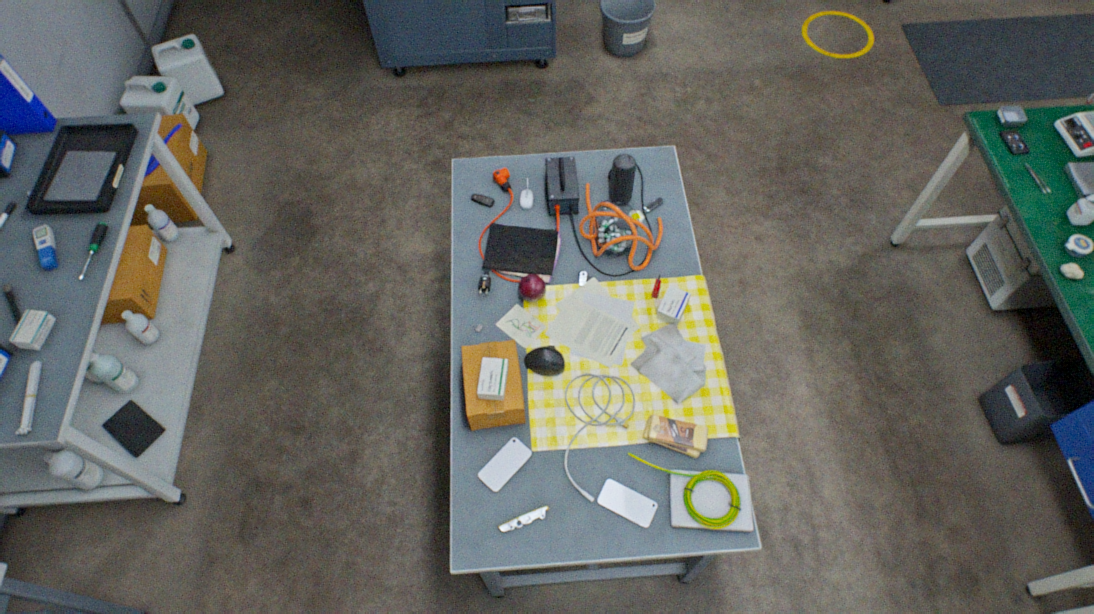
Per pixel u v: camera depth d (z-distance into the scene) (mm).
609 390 1888
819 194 3222
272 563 2414
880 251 3056
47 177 2299
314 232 3141
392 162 3350
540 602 2341
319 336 2869
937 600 2331
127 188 2279
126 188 2279
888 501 2501
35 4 2845
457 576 2386
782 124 3451
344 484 2553
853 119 3463
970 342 2823
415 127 3466
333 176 3309
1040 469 2554
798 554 2411
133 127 2376
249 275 3026
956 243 3073
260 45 3791
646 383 1904
